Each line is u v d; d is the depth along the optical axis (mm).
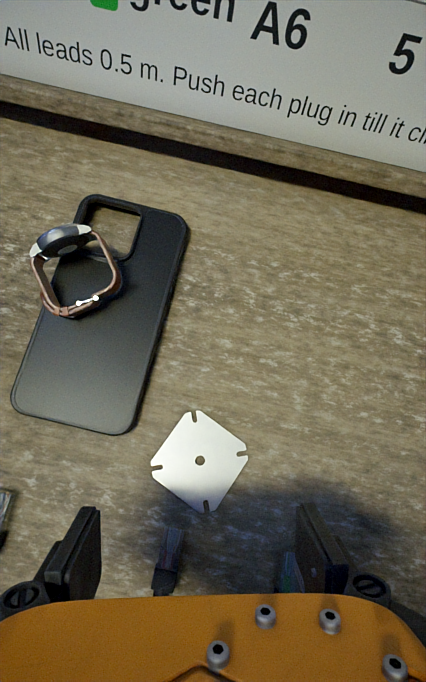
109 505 228
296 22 222
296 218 284
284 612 88
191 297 263
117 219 273
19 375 232
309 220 285
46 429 235
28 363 234
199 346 255
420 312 274
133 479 232
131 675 73
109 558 221
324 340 263
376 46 225
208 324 259
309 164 263
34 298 254
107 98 266
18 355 245
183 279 266
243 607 89
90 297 247
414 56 226
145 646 79
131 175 282
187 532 227
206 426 241
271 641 80
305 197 289
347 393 255
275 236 279
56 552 126
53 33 243
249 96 252
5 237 263
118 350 240
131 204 265
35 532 221
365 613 88
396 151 264
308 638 81
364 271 278
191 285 265
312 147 267
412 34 219
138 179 282
